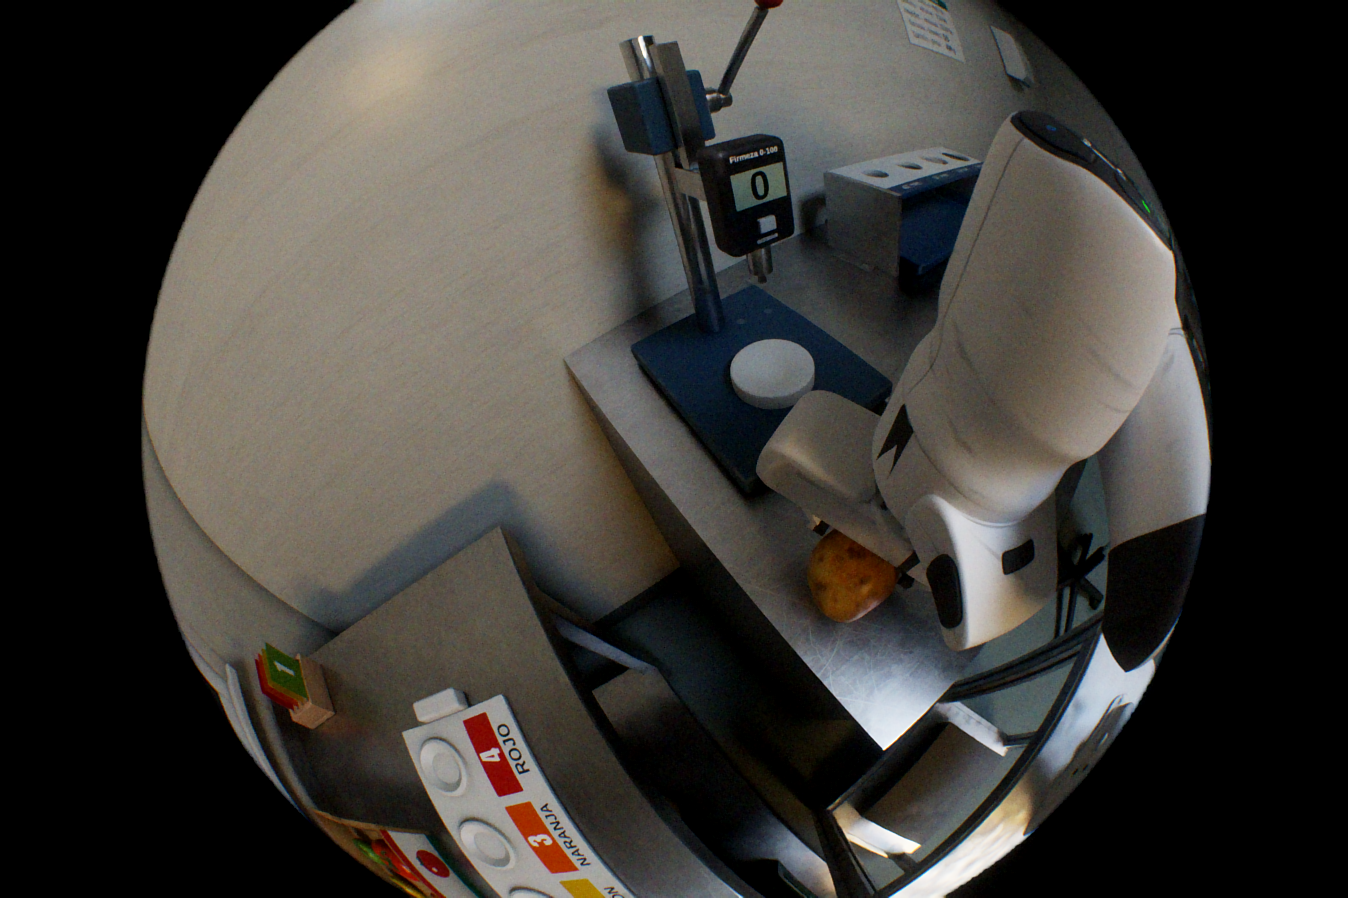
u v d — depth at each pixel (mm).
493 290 491
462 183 381
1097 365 56
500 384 578
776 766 849
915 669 259
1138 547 54
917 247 611
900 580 278
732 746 920
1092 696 148
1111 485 84
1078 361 60
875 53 489
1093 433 68
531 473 707
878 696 255
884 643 282
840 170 553
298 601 515
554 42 308
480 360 538
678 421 482
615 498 871
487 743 284
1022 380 79
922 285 547
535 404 633
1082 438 72
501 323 525
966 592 120
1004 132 56
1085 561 723
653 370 504
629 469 693
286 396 369
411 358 473
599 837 218
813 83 504
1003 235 69
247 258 227
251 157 127
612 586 1083
